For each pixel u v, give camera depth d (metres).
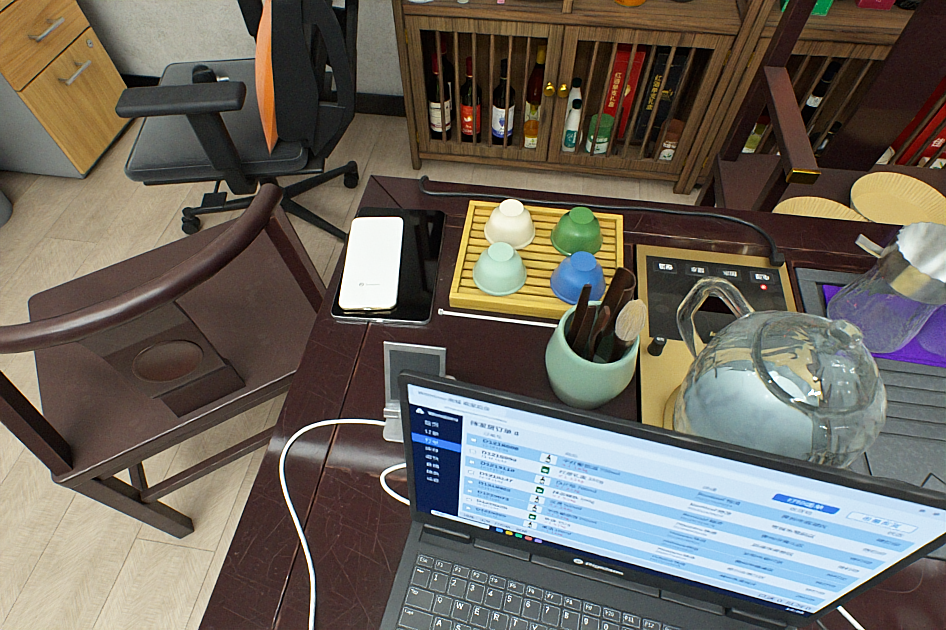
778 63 1.047
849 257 0.731
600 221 0.754
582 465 0.375
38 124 1.731
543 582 0.493
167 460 1.336
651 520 0.403
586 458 0.368
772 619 0.462
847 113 1.807
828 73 1.628
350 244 0.736
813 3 0.952
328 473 0.573
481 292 0.687
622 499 0.393
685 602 0.478
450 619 0.479
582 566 0.489
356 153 1.992
